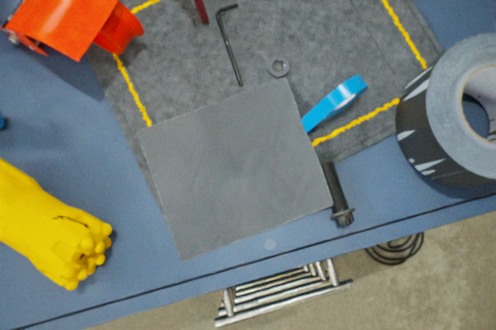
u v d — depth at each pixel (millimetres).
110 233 476
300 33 508
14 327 460
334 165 487
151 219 478
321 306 1350
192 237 470
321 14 512
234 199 476
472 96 500
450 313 1346
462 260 1371
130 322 1343
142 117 492
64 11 415
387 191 482
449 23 514
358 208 479
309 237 474
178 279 468
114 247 473
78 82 503
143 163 484
